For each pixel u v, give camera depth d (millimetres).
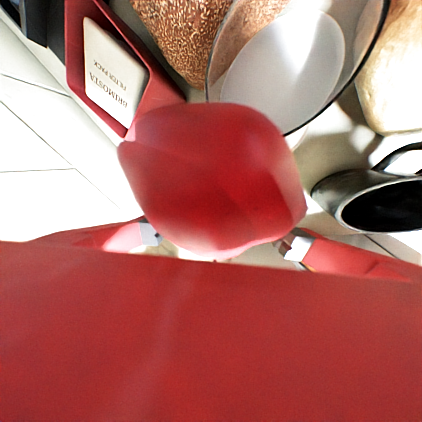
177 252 320
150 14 97
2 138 163
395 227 123
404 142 135
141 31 155
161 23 97
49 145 198
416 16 69
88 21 122
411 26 71
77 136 234
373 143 144
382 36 80
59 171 196
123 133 195
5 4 153
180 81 171
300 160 179
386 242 212
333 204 132
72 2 115
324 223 224
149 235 58
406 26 73
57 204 181
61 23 153
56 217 176
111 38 125
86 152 236
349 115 137
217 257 52
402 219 125
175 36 101
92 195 219
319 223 227
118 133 187
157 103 157
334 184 146
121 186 266
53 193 182
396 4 73
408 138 133
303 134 160
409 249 188
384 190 156
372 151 148
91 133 257
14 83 192
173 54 114
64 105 236
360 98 107
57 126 215
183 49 109
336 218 131
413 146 113
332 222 218
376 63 87
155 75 127
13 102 183
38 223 162
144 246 259
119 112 169
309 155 171
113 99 160
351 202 184
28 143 180
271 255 291
